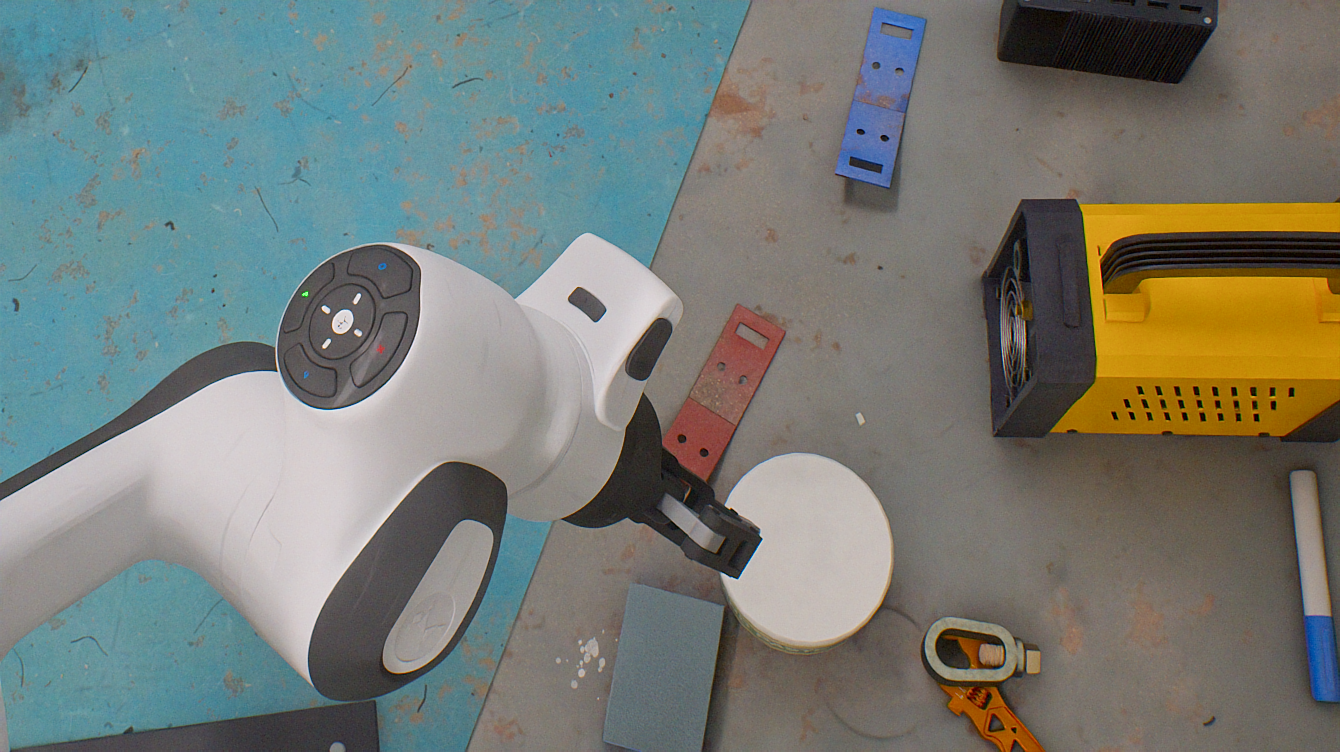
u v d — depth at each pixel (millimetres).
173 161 2258
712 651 1057
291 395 651
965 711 1036
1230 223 959
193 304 2177
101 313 2194
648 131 2158
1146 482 1074
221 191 2229
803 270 1163
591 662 1092
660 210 2116
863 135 1175
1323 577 1023
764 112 1210
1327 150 1132
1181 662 1033
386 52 2263
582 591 1109
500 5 2260
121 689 2011
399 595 650
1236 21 1175
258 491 687
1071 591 1058
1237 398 980
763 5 1241
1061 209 978
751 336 1152
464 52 2243
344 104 2245
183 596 2040
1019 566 1069
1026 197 1155
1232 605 1040
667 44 2198
